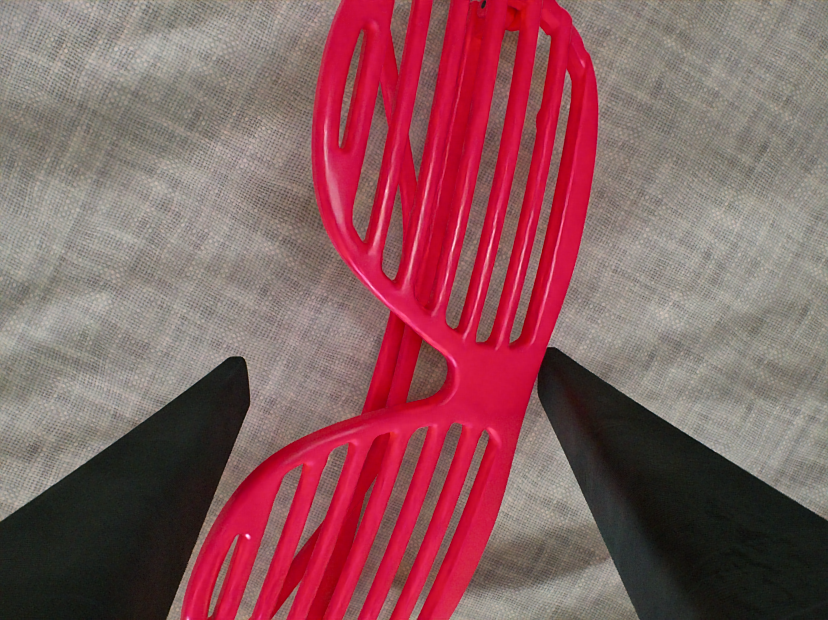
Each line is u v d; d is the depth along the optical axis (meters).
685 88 0.151
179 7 0.138
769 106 0.154
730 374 0.161
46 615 0.069
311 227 0.147
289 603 0.157
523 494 0.160
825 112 0.155
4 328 0.143
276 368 0.150
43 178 0.140
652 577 0.082
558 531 0.162
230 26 0.140
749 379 0.162
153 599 0.084
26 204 0.140
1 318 0.142
